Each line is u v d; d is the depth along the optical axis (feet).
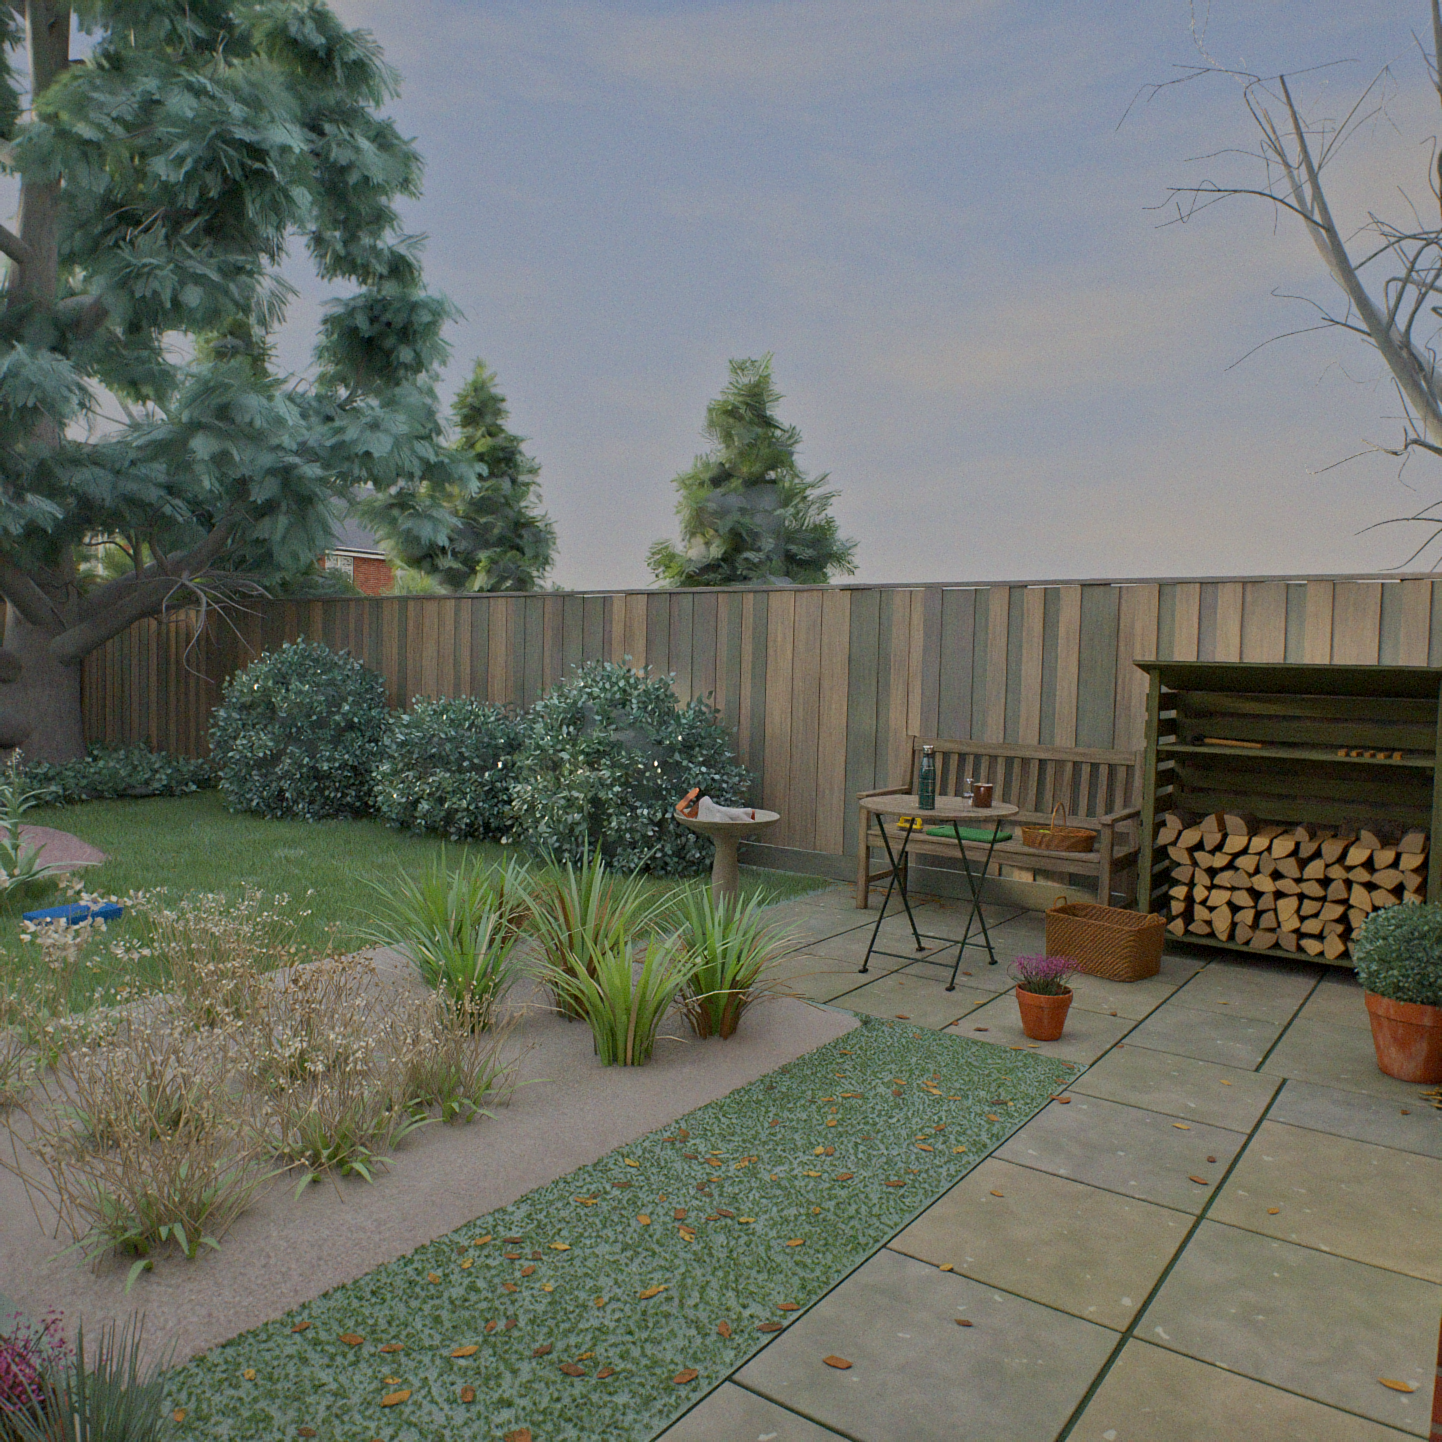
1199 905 16.473
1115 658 18.883
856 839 21.988
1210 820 16.349
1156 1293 7.631
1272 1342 7.032
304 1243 7.702
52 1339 6.725
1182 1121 10.582
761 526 43.483
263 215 28.652
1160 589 18.439
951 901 20.460
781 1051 12.085
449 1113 9.784
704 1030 12.119
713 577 42.637
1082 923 15.737
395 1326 7.025
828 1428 6.201
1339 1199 9.008
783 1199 8.886
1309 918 15.617
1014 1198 8.975
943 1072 11.782
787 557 44.083
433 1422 6.124
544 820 22.366
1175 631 18.286
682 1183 9.089
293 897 19.280
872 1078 11.518
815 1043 12.494
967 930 15.142
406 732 26.489
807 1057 12.149
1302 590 17.156
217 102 26.802
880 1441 6.076
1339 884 15.308
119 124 27.800
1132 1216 8.698
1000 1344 6.994
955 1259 8.019
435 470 41.654
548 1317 7.182
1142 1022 13.645
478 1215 8.460
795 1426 6.186
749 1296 7.490
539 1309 7.269
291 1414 6.150
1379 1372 6.716
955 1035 12.944
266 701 27.310
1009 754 19.707
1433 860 14.565
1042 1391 6.530
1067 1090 11.368
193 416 26.334
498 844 24.999
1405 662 16.322
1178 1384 6.606
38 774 29.674
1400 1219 8.671
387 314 41.996
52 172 27.251
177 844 24.085
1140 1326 7.205
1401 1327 7.195
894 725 21.426
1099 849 18.027
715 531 43.799
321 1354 6.689
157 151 28.526
